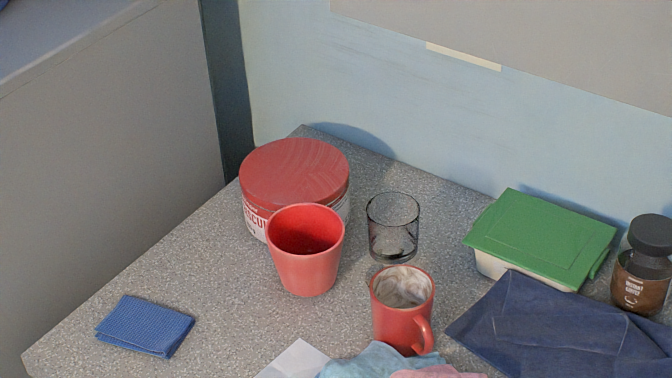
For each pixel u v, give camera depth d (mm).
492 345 1163
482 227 1243
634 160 1205
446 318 1206
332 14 1377
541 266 1181
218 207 1397
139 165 1347
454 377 1038
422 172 1444
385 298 1180
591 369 1128
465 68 1285
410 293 1179
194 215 1385
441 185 1418
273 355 1168
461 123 1348
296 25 1436
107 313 1235
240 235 1346
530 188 1341
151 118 1332
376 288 1151
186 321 1201
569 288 1176
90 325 1220
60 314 1322
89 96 1212
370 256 1302
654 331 1151
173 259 1312
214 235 1348
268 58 1520
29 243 1218
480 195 1396
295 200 1265
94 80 1209
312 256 1171
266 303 1239
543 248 1204
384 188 1417
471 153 1371
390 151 1473
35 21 1193
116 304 1248
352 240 1329
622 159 1215
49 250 1255
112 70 1230
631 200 1245
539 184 1326
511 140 1310
